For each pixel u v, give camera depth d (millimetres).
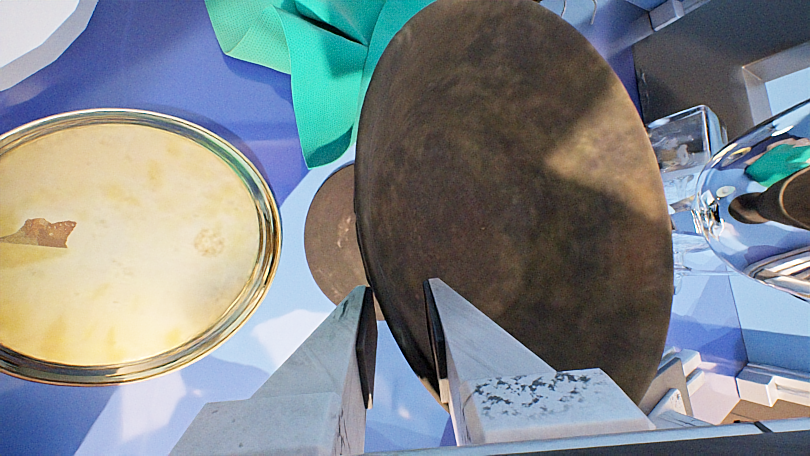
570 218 174
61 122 165
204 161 186
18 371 146
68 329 148
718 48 418
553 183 178
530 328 154
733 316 556
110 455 159
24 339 141
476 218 187
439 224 179
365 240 72
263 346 198
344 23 232
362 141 76
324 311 219
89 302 153
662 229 149
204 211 182
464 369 57
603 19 483
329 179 231
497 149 182
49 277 148
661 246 147
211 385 183
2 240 142
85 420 156
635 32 532
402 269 149
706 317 504
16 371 146
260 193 206
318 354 66
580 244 169
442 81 134
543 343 145
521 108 161
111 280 158
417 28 92
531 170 181
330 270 219
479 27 118
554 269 172
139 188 169
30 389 149
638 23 543
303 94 227
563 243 175
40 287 146
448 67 128
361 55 230
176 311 169
